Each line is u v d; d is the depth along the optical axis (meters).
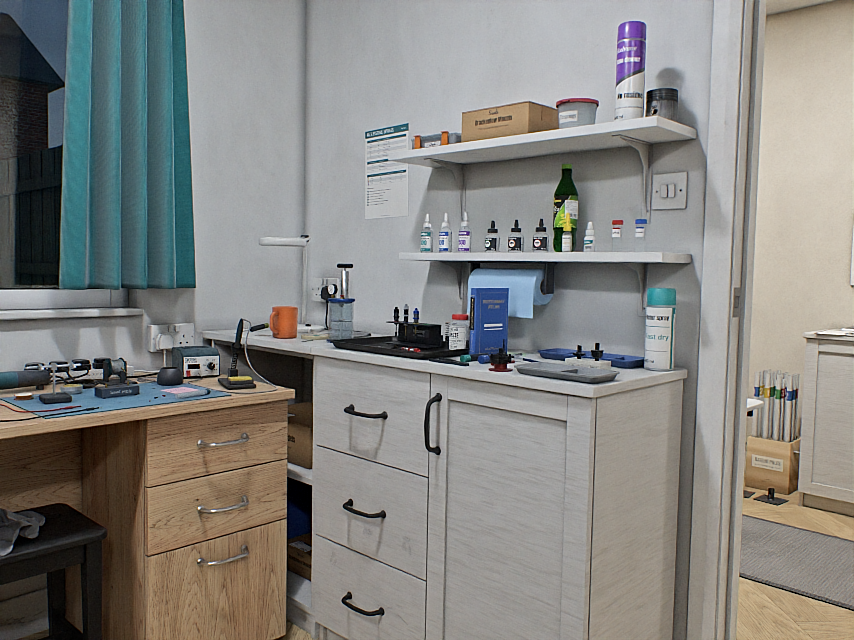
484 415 1.642
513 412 1.585
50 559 1.665
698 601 1.729
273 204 2.657
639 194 1.813
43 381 1.949
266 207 2.636
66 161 2.020
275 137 2.647
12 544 1.616
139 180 2.143
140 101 2.126
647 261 1.644
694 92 1.708
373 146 2.479
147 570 1.785
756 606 2.397
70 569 2.130
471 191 2.187
